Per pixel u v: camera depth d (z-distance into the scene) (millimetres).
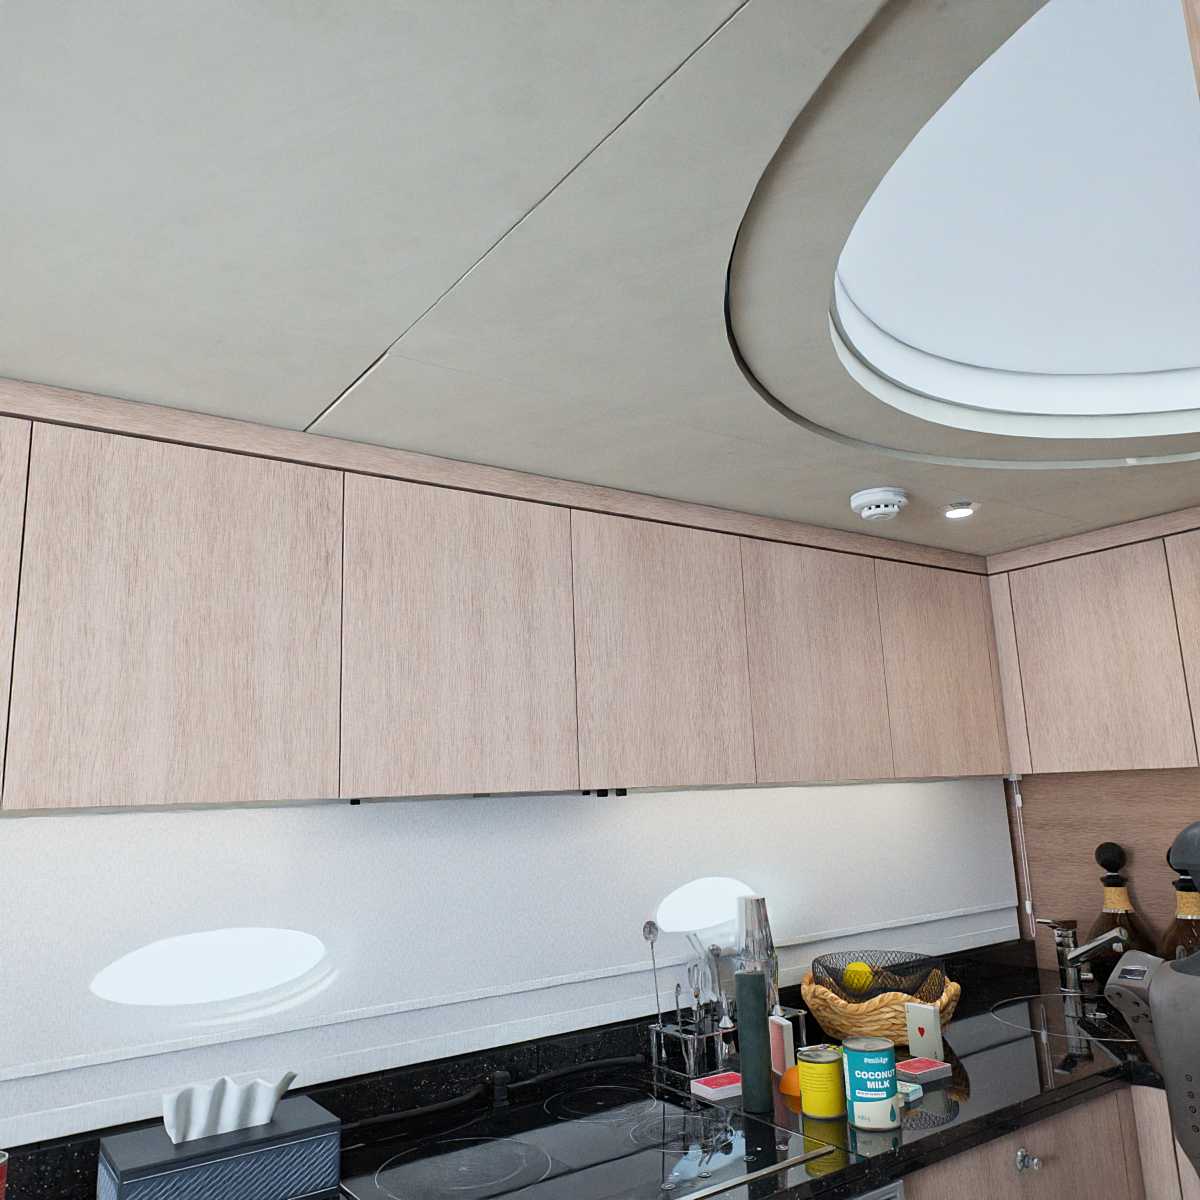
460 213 893
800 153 845
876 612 2081
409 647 1438
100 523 1224
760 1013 1503
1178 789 2262
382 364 1197
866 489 1784
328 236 922
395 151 804
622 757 1625
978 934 2406
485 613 1523
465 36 686
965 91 931
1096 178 1076
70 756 1158
